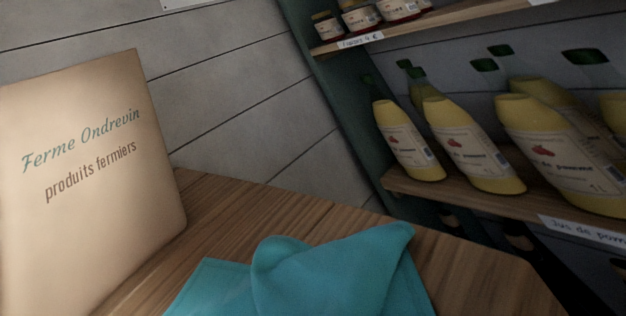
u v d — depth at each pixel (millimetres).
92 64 432
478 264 240
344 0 1195
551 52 839
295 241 288
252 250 317
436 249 257
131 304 321
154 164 419
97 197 373
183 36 843
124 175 396
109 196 379
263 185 435
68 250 345
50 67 642
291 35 1076
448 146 780
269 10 1078
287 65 1000
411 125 854
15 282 320
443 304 220
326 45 943
